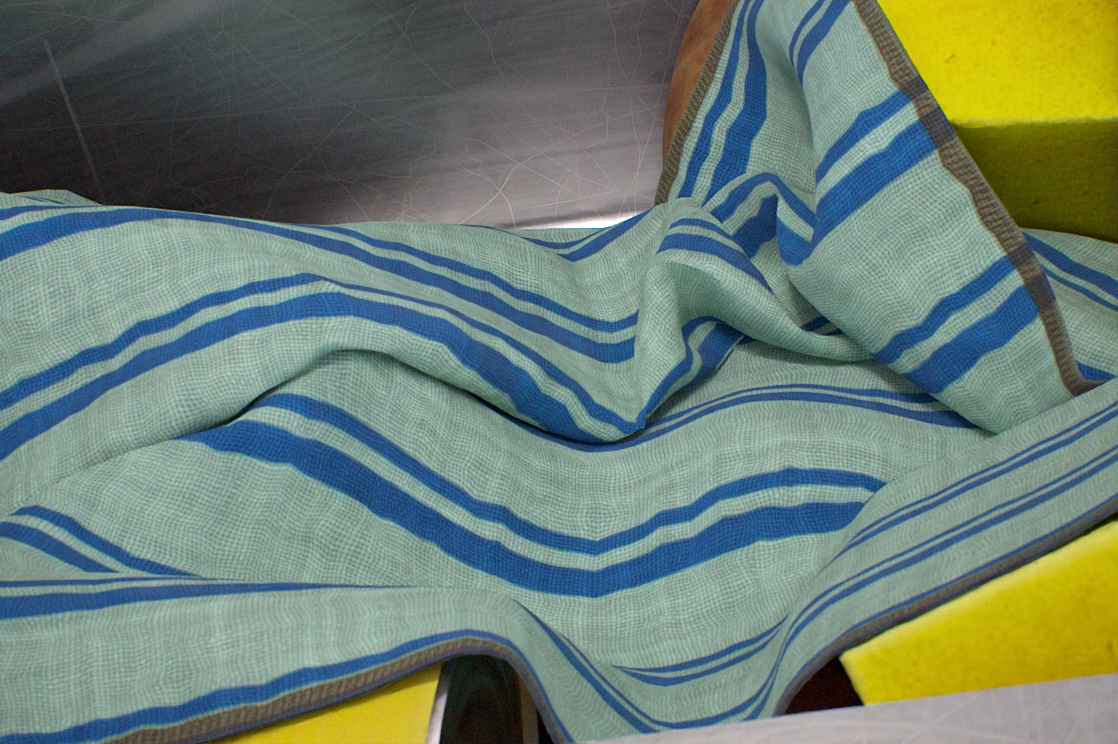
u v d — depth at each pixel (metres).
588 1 0.754
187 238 0.609
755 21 0.682
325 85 0.765
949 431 0.627
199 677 0.503
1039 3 0.622
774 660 0.540
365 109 0.769
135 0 0.748
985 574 0.481
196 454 0.579
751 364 0.657
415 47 0.759
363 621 0.508
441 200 0.787
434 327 0.601
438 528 0.597
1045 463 0.543
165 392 0.584
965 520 0.529
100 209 0.621
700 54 0.716
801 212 0.649
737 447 0.610
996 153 0.628
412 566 0.591
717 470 0.608
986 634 0.481
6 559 0.547
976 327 0.613
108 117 0.767
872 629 0.483
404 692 0.496
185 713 0.498
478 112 0.772
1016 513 0.514
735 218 0.674
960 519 0.532
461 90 0.767
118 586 0.528
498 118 0.773
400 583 0.588
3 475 0.599
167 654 0.507
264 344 0.584
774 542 0.597
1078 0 0.620
